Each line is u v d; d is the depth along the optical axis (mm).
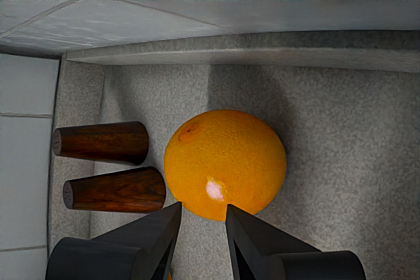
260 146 229
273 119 285
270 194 239
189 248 354
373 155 224
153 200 375
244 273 123
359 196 230
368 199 225
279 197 278
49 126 468
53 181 474
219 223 325
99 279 76
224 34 235
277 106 282
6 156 436
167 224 120
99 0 171
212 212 236
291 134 272
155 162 399
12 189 447
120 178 363
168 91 385
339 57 199
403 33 152
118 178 362
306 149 262
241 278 121
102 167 492
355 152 234
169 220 125
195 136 231
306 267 80
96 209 349
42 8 195
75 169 492
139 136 402
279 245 106
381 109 220
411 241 201
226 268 317
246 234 116
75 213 502
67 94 466
